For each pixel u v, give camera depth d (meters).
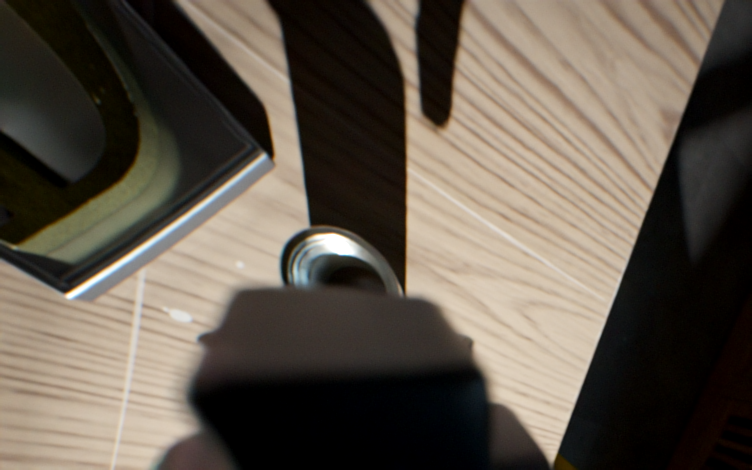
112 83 0.113
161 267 0.138
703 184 0.992
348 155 0.147
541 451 0.056
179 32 0.125
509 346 0.200
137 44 0.117
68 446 0.145
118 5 0.115
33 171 0.114
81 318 0.135
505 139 0.167
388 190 0.155
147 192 0.126
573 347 0.217
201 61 0.127
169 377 0.148
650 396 1.180
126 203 0.125
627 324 1.046
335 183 0.148
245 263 0.145
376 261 0.127
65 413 0.142
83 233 0.125
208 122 0.126
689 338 1.162
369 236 0.158
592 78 0.173
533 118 0.169
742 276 1.163
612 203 0.197
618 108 0.182
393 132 0.150
